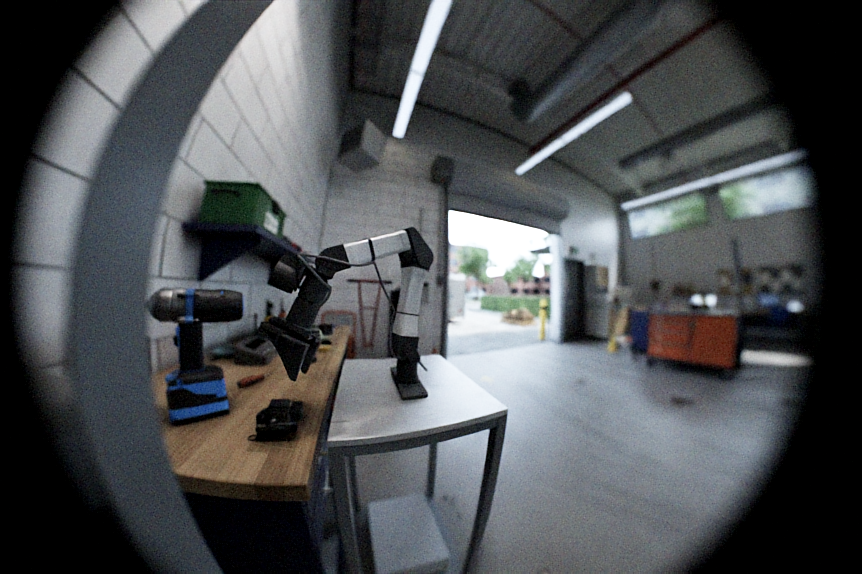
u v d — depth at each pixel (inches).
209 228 19.21
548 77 74.54
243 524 6.30
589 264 180.98
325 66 57.13
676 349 69.06
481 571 15.53
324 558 14.51
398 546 16.06
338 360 28.29
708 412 32.73
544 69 87.67
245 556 5.66
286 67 32.74
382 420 13.62
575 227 176.66
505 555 17.60
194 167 18.05
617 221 217.69
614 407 54.81
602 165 166.30
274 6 19.13
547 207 145.73
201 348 11.32
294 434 11.55
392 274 114.56
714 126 53.93
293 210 59.65
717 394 38.28
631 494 21.52
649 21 27.67
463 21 67.37
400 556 14.66
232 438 9.39
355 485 23.87
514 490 31.19
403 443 12.25
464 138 139.56
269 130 35.08
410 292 20.70
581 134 132.07
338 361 27.89
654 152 97.98
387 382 20.46
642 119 97.21
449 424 13.42
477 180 122.41
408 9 62.31
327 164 97.67
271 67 27.43
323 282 14.68
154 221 2.16
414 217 121.29
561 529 19.91
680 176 135.65
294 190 57.89
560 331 156.78
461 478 36.24
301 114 49.93
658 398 51.63
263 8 2.71
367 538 18.62
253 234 22.37
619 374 81.18
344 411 14.30
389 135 119.83
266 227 26.18
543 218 155.91
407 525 19.41
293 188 56.76
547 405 65.20
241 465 7.59
